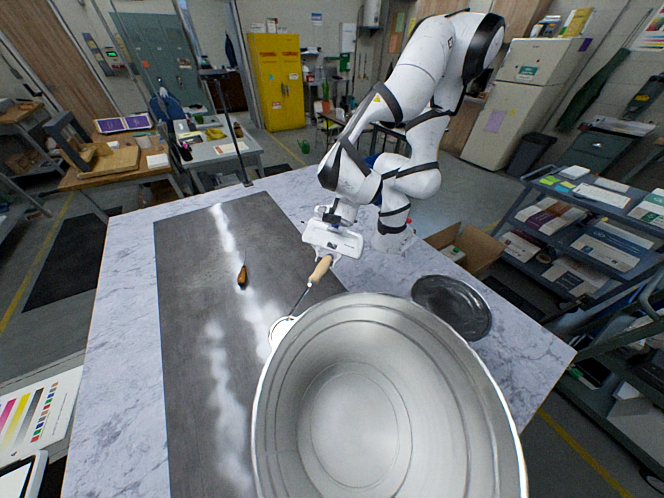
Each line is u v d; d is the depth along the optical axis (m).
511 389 0.571
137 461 0.471
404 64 0.450
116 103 3.788
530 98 2.799
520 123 2.975
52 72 3.242
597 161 2.544
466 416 0.306
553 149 3.214
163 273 0.845
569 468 1.105
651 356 0.917
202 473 0.458
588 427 1.222
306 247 0.953
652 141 2.486
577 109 2.780
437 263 0.890
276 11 4.004
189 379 0.584
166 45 3.321
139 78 3.674
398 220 0.814
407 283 0.817
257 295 0.775
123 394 0.559
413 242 0.970
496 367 0.609
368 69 5.528
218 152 1.883
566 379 1.234
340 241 0.624
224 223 1.073
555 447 1.161
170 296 0.770
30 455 0.462
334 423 0.516
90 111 3.670
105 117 3.800
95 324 0.695
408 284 0.813
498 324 0.701
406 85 0.448
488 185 3.233
